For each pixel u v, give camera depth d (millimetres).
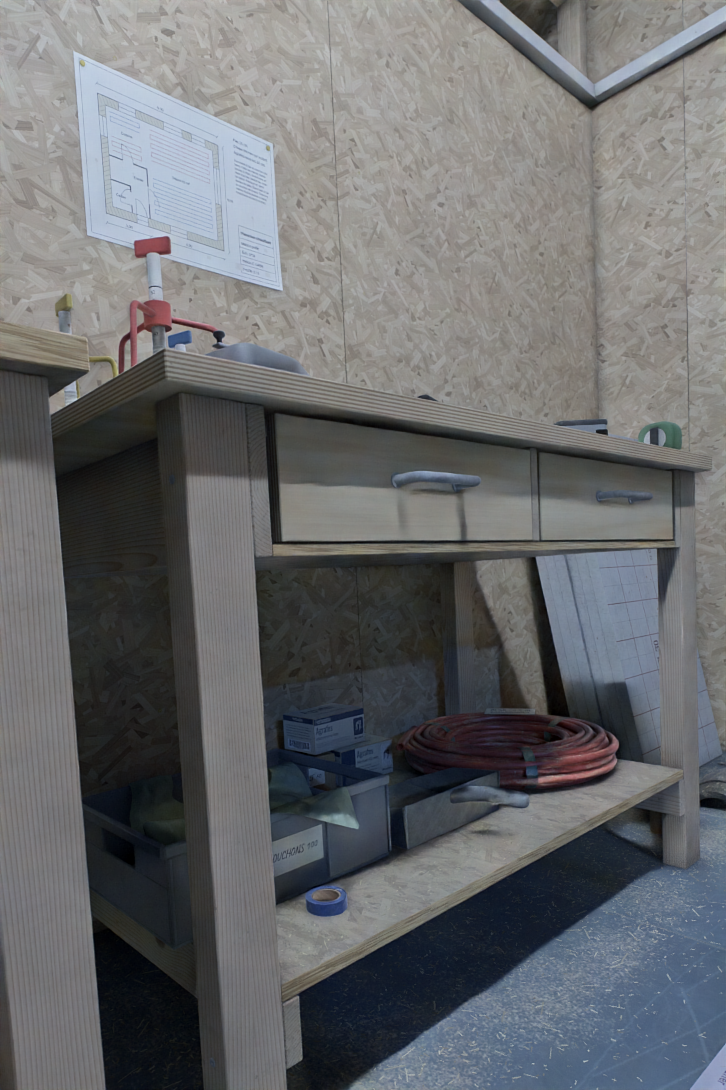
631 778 1296
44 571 537
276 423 671
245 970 659
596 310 2328
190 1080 847
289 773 1116
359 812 956
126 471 838
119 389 630
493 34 1919
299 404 668
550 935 1135
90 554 938
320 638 1544
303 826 889
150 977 1076
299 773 1123
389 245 1664
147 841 784
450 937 1146
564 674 1948
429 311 1765
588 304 2291
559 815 1123
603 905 1225
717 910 1187
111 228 1205
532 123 2054
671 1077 809
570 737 1328
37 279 1125
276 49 1432
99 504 903
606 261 2288
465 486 842
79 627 1183
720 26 1963
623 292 2256
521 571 2063
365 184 1607
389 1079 830
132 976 1082
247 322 1398
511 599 2032
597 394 2343
